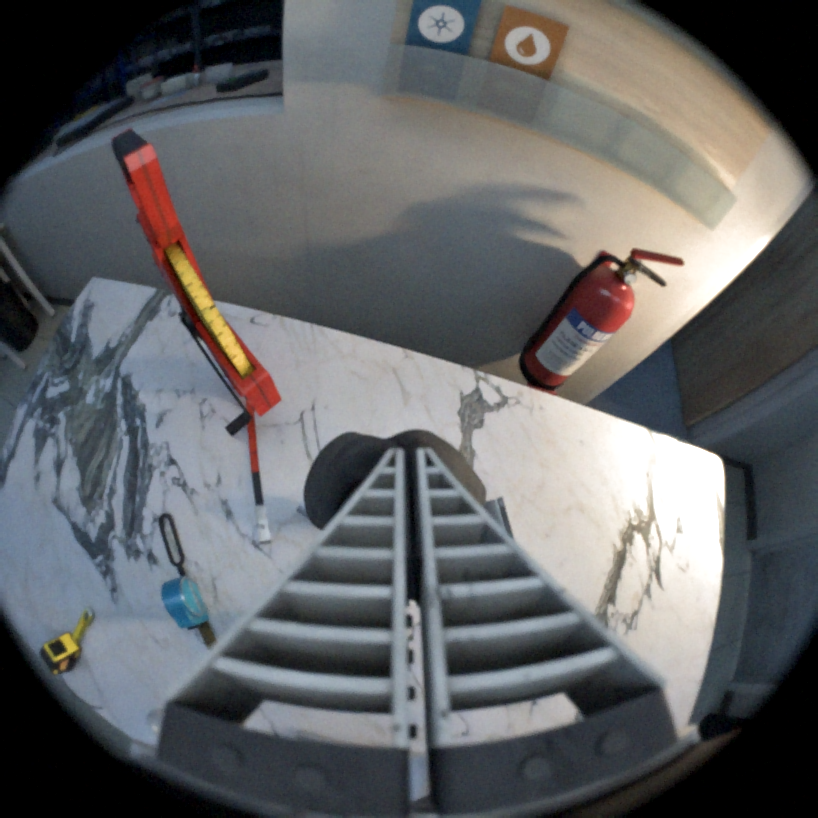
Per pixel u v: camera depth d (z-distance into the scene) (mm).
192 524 389
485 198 603
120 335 481
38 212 573
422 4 238
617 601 425
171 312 517
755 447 1201
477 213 642
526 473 496
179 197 654
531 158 494
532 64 306
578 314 655
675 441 571
